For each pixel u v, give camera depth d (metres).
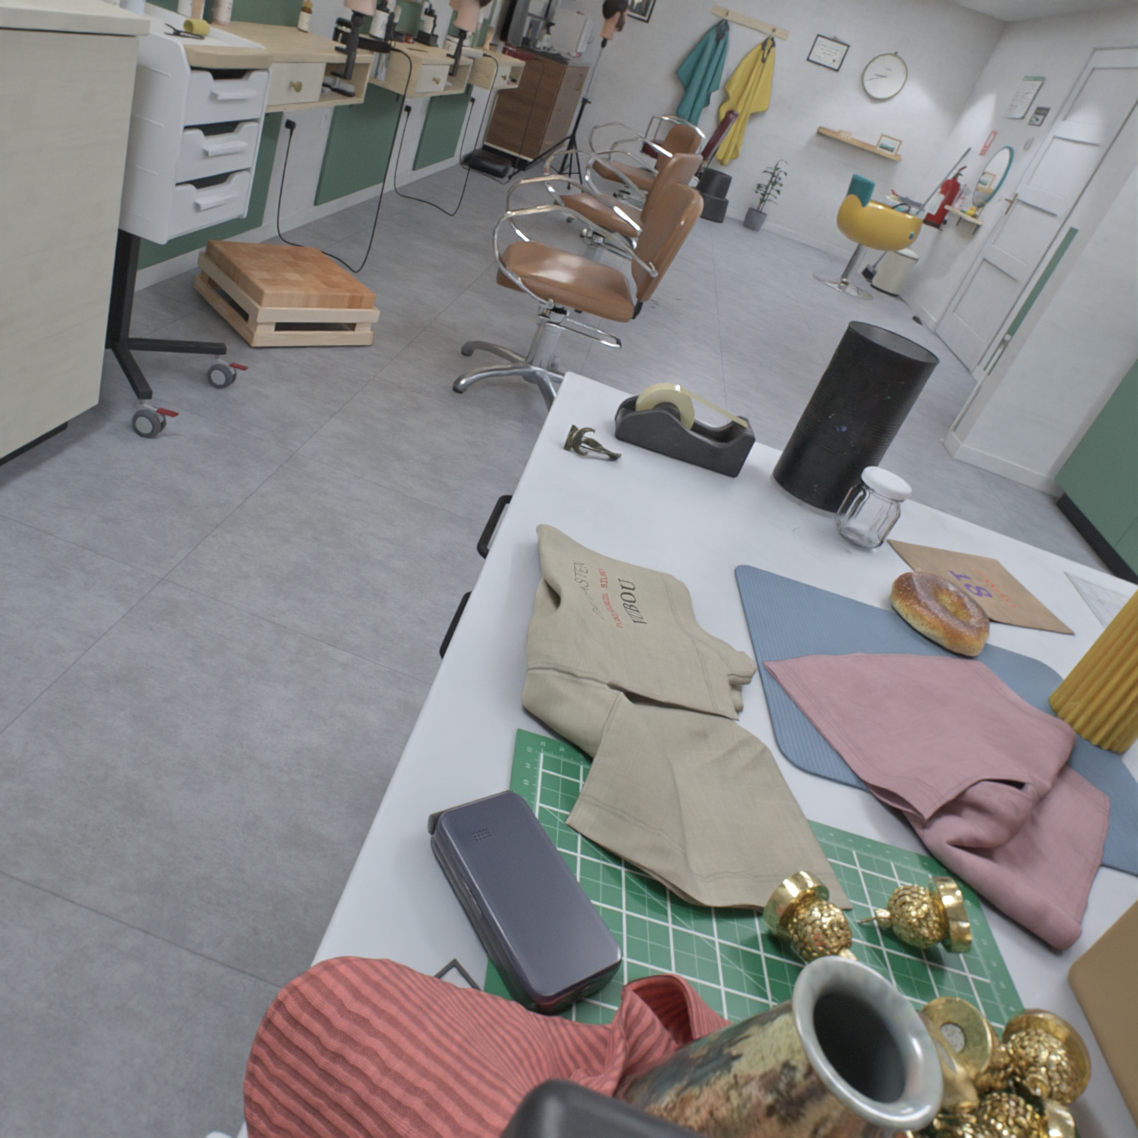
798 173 8.251
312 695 1.503
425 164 5.449
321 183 3.865
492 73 4.983
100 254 1.727
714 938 0.449
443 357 3.030
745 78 7.960
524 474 0.837
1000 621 0.876
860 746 0.623
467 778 0.493
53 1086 0.920
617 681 0.562
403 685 1.592
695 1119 0.264
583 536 0.769
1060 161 5.528
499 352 3.007
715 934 0.451
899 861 0.538
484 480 2.357
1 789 1.184
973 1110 0.399
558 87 6.665
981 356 5.516
